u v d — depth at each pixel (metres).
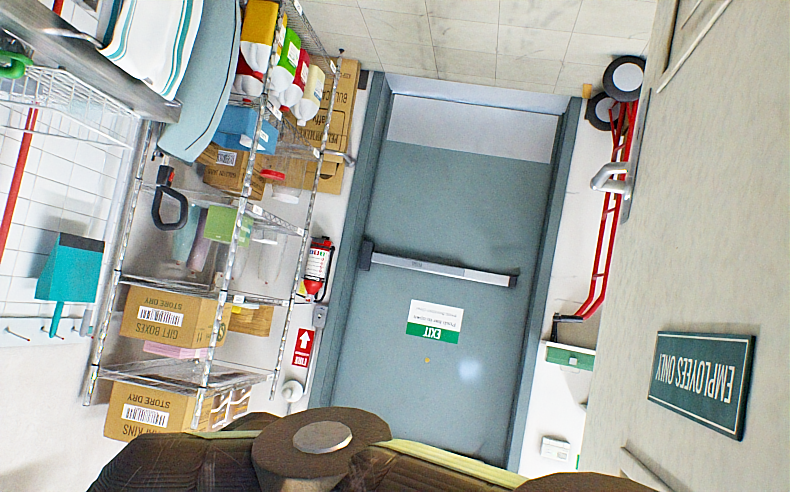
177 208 2.942
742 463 0.459
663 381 0.664
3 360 2.058
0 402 2.081
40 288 2.056
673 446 0.610
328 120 3.360
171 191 2.249
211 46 2.191
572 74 3.163
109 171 2.394
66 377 2.381
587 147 3.417
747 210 0.532
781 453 0.408
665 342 0.681
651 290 0.790
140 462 0.097
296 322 3.539
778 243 0.464
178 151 2.256
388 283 3.749
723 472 0.489
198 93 2.179
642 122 1.031
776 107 0.515
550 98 3.514
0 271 1.966
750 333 0.483
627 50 2.812
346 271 3.531
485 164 3.741
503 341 3.625
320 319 3.485
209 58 2.189
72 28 1.244
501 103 3.729
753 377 0.465
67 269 2.120
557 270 3.374
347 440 0.097
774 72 0.533
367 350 3.726
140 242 2.694
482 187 3.730
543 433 3.303
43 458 2.342
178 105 1.588
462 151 3.768
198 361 3.332
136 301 2.535
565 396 3.306
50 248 2.159
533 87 3.416
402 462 0.089
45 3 1.961
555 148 3.695
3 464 2.151
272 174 2.985
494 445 3.577
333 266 3.542
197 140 2.272
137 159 2.569
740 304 0.511
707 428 0.534
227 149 3.017
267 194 3.637
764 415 0.438
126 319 2.533
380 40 3.184
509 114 3.750
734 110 0.612
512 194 3.702
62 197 2.172
